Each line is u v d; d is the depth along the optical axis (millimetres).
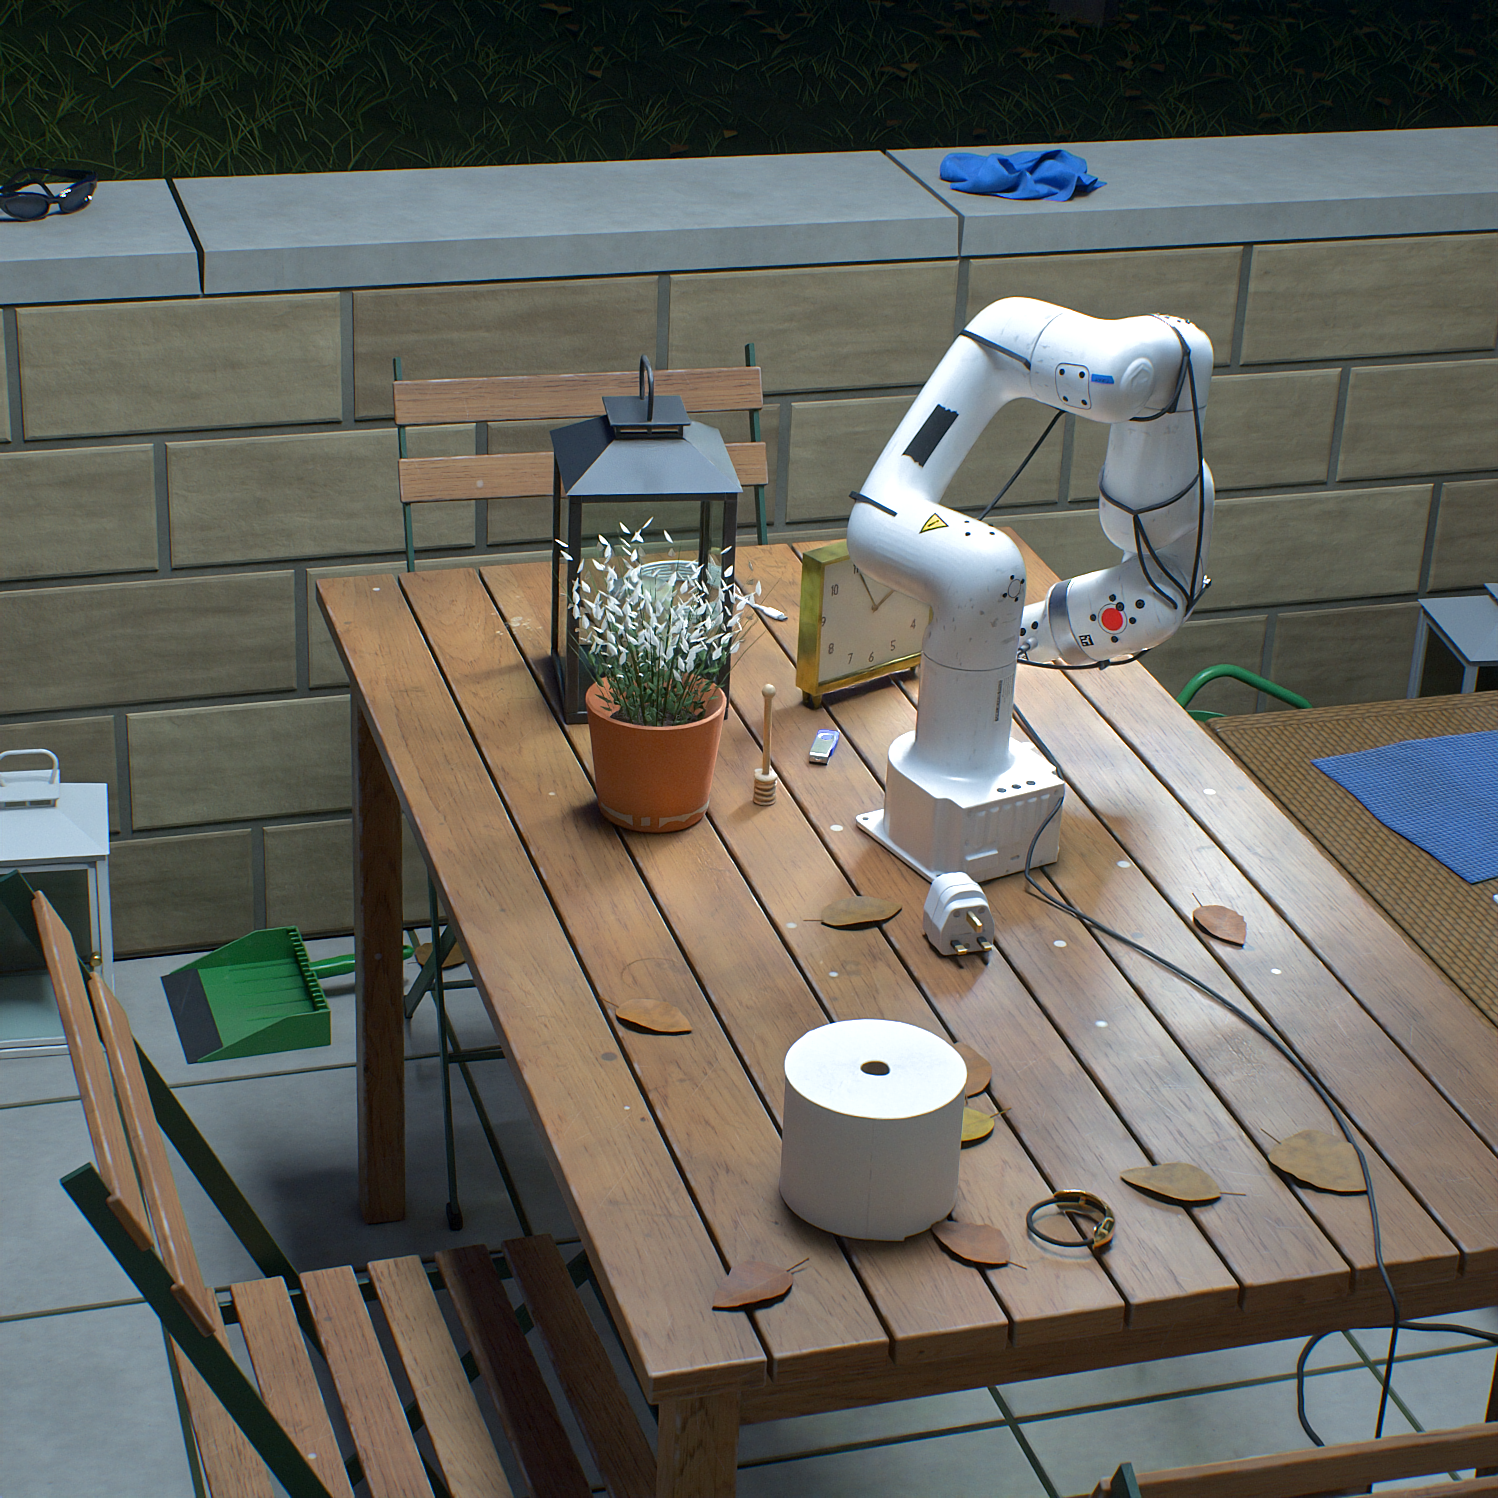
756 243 3638
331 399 3568
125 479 3537
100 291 3434
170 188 5398
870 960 2427
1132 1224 2117
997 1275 2057
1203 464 2664
